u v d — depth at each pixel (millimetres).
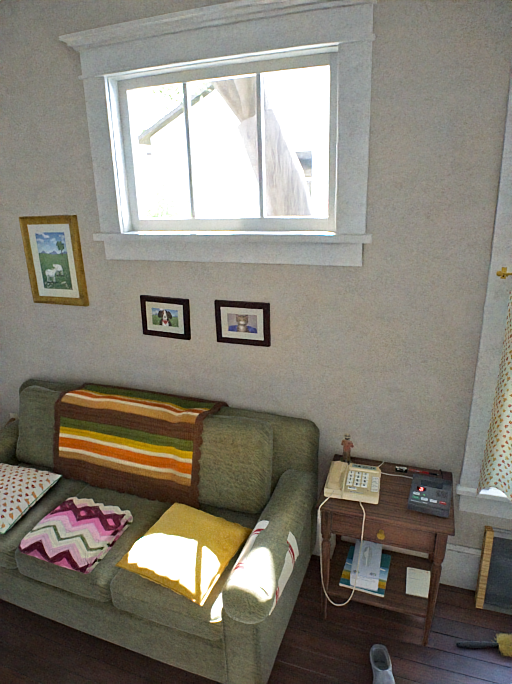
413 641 1885
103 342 2446
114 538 1867
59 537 1818
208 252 2049
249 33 1701
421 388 1921
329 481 1842
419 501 1720
